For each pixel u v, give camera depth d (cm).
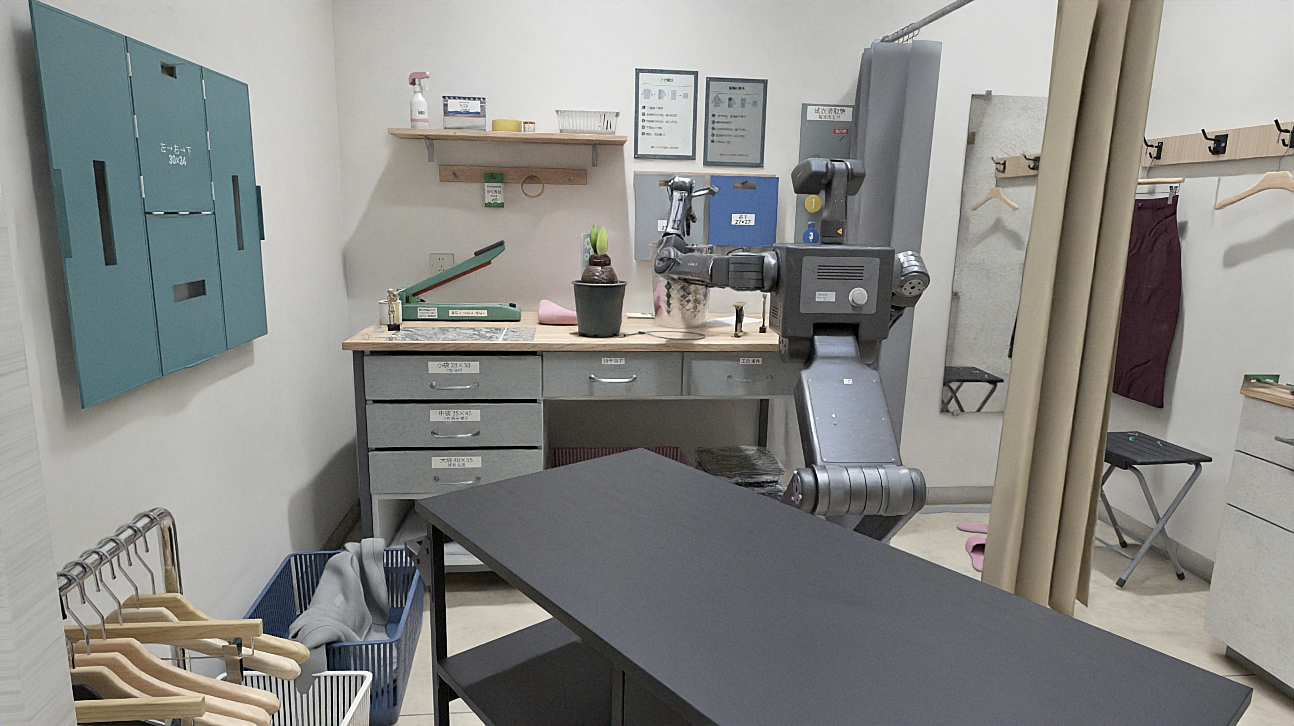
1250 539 203.4
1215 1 261.0
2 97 112.0
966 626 70.9
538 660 102.3
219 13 181.5
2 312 38.3
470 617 230.2
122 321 136.1
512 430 232.2
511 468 234.5
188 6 166.7
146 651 98.8
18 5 115.2
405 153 279.4
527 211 288.0
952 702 59.7
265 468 209.4
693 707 58.5
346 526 283.3
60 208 119.1
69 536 127.1
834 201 191.8
